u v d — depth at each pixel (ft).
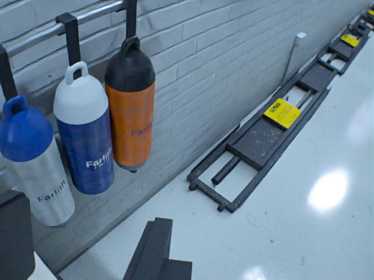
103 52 2.839
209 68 4.653
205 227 5.238
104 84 3.104
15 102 1.962
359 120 7.674
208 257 4.856
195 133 5.579
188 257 4.830
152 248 0.226
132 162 3.509
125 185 4.622
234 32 4.621
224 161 6.282
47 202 2.587
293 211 5.578
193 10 3.531
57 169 2.539
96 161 2.843
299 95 8.085
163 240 0.242
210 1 3.679
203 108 5.266
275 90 8.091
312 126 7.273
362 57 10.431
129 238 4.963
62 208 2.833
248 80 6.194
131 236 4.992
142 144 3.376
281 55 7.019
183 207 5.477
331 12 8.921
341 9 9.999
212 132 6.201
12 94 1.921
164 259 0.231
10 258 0.257
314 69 8.809
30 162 2.146
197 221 5.307
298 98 7.985
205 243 5.029
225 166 5.949
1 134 2.026
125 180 4.539
